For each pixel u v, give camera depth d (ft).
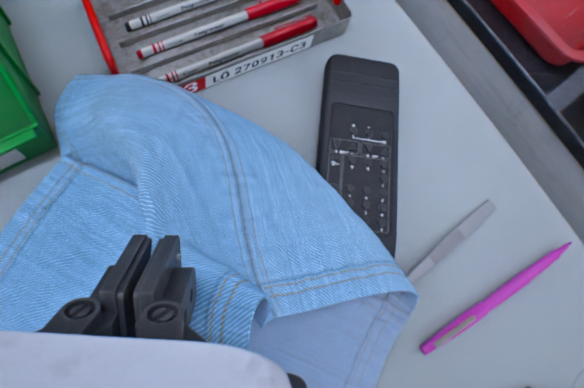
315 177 1.037
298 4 1.376
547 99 1.277
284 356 0.989
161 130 0.778
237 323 0.548
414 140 1.248
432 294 1.084
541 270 1.103
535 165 1.443
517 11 1.308
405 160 1.221
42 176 1.097
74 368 0.305
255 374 0.310
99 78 1.062
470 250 1.138
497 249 1.146
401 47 1.369
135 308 0.468
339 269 0.908
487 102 1.517
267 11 1.329
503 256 1.140
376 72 1.231
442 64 1.361
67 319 0.426
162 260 0.520
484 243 1.149
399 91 1.306
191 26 1.304
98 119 0.921
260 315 0.656
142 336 0.407
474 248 1.141
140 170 0.659
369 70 1.231
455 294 1.089
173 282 0.522
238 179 0.868
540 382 1.020
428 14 1.583
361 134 1.157
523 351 1.047
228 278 0.599
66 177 1.029
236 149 0.912
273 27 1.332
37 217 0.972
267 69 1.288
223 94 1.242
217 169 0.824
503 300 1.066
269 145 1.022
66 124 1.054
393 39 1.378
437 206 1.177
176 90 0.969
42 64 1.219
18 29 1.255
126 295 0.477
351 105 1.187
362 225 0.990
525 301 1.098
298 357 0.991
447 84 1.334
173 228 0.636
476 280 1.108
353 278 0.905
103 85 1.006
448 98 1.314
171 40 1.248
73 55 1.241
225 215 0.800
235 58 1.277
